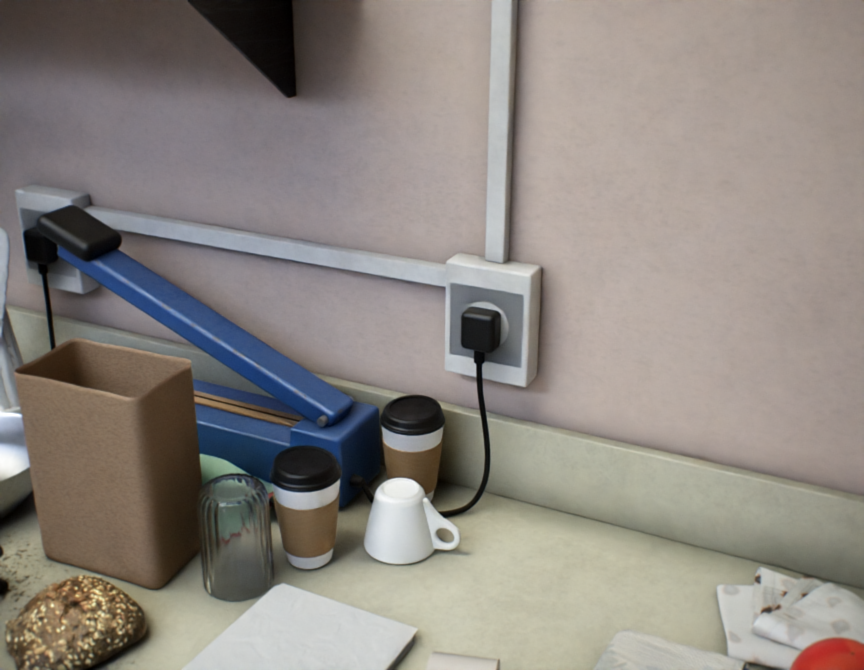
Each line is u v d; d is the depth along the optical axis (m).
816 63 0.872
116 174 1.251
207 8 0.949
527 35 0.971
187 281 1.260
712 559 1.040
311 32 1.069
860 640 0.897
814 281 0.934
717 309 0.982
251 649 0.901
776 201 0.925
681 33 0.911
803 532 1.002
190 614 0.962
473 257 1.065
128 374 1.022
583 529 1.087
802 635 0.897
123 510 0.970
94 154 1.255
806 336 0.954
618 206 0.990
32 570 1.023
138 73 1.184
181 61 1.153
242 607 0.972
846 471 0.982
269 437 1.123
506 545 1.061
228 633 0.920
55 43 1.222
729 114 0.917
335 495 1.000
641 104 0.947
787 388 0.979
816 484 0.999
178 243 1.245
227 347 1.129
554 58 0.968
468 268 1.047
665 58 0.924
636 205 0.982
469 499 1.139
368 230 1.122
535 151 1.007
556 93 0.978
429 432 1.076
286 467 0.990
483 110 1.016
